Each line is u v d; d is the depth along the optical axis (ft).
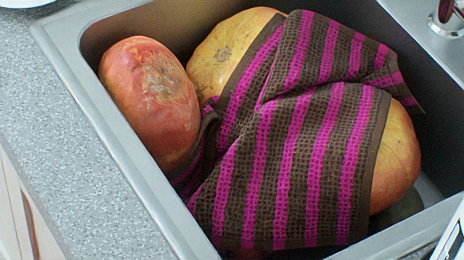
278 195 3.886
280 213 3.889
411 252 3.478
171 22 4.411
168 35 4.450
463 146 4.123
